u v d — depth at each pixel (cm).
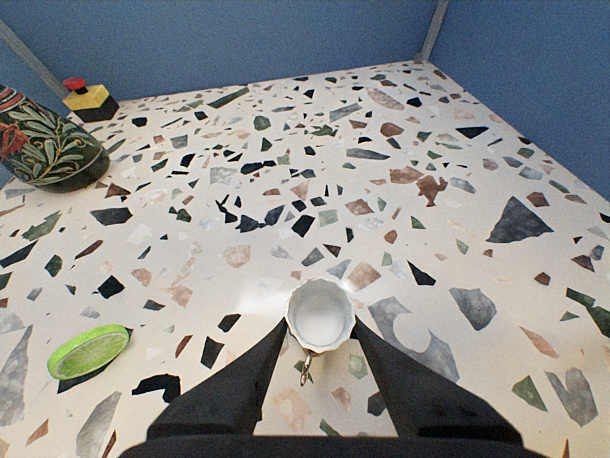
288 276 27.0
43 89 50.3
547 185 32.4
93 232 33.1
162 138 46.5
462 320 22.9
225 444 5.9
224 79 57.3
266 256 28.8
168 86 56.7
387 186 34.4
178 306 25.8
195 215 33.6
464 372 20.5
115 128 50.1
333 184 35.5
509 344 21.5
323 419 19.2
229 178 38.0
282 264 28.0
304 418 19.4
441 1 49.8
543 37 34.2
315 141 42.4
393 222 30.5
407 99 48.9
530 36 35.8
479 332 22.2
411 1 50.1
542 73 35.0
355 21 51.5
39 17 43.7
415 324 23.0
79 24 45.2
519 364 20.5
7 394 22.0
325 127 44.9
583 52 30.2
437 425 6.5
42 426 20.3
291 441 5.9
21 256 31.4
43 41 46.5
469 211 30.7
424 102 47.7
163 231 32.3
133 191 37.7
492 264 26.1
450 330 22.5
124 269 29.1
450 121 43.1
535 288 24.3
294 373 21.3
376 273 26.4
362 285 25.7
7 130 29.7
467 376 20.3
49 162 33.1
